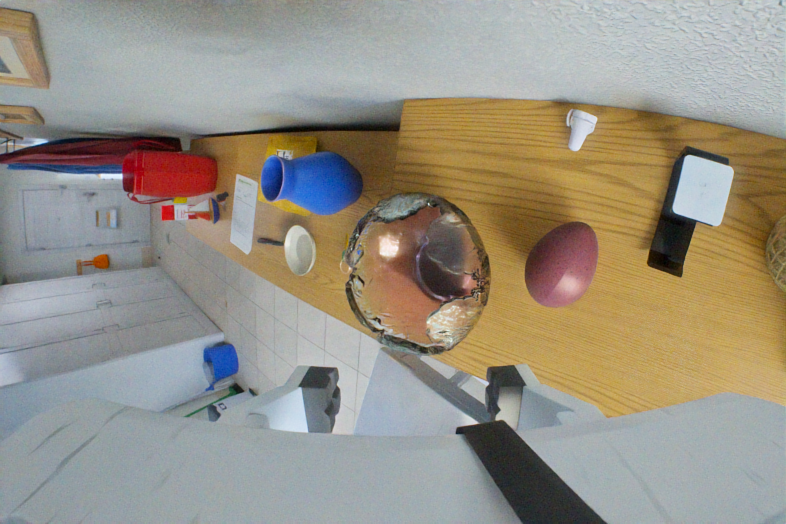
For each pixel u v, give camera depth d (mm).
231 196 872
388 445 59
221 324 2873
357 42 219
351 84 333
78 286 2825
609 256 270
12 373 1311
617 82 203
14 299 2052
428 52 225
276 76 317
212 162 905
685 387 239
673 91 186
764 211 193
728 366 217
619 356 271
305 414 95
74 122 659
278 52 245
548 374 310
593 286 280
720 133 206
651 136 238
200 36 202
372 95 372
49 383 1486
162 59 246
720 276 219
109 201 3762
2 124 575
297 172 456
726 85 148
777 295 192
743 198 202
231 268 2593
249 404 79
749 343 207
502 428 64
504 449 56
